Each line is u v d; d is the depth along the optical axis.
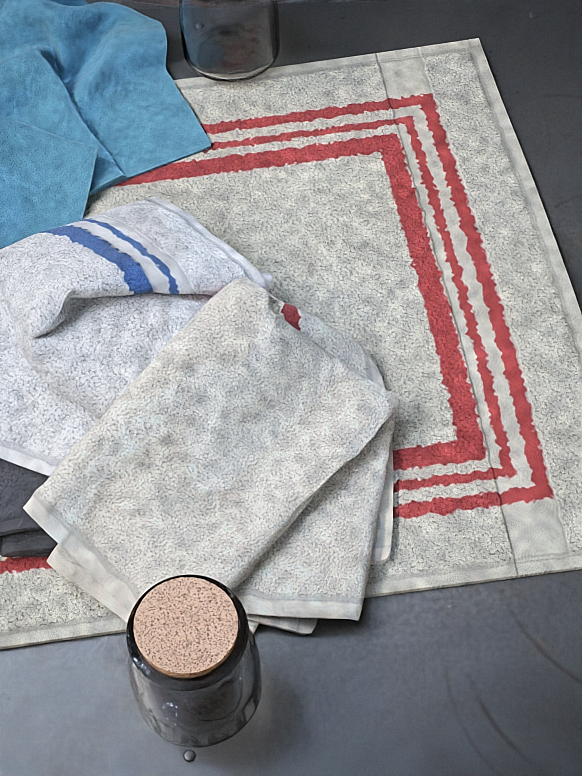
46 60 0.984
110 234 0.843
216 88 1.007
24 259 0.836
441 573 0.814
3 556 0.816
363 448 0.839
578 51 1.027
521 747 0.766
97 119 0.989
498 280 0.918
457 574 0.814
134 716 0.779
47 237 0.845
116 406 0.787
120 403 0.786
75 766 0.765
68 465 0.781
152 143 0.978
